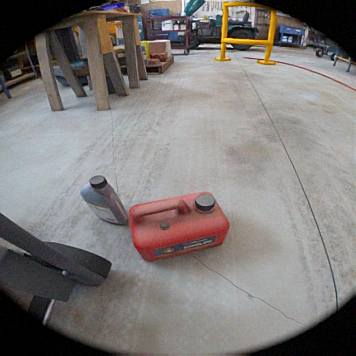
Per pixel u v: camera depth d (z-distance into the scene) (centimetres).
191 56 344.6
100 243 54.9
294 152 87.6
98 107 134.0
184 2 537.9
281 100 142.8
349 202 63.0
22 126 123.3
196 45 438.7
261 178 74.4
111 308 41.0
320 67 280.4
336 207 61.7
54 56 128.5
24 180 78.0
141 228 43.1
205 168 80.3
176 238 42.8
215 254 51.4
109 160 86.9
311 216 59.6
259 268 47.7
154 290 44.5
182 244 45.0
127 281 46.3
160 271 48.2
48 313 32.1
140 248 41.8
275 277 45.6
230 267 48.4
